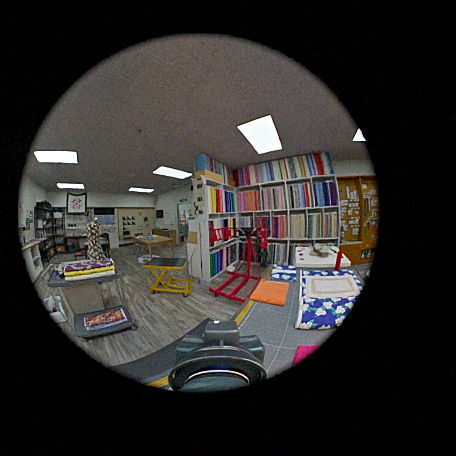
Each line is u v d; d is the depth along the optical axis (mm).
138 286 2131
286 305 461
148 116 1248
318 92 462
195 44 324
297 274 749
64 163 1616
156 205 7217
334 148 1407
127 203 5902
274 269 915
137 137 1672
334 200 1644
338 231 1601
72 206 3722
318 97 537
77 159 1699
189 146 2186
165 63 518
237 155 2595
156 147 2098
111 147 1758
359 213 1285
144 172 3332
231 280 2201
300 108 880
